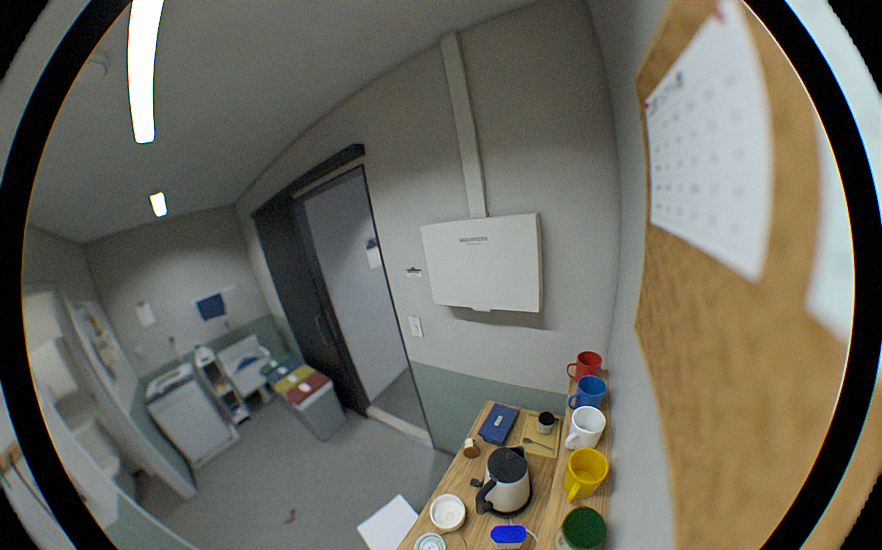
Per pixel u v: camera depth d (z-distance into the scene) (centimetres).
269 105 74.5
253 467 146.7
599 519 23.7
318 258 174.5
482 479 68.6
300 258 153.3
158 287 155.0
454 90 64.8
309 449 169.4
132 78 22.0
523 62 53.3
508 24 49.5
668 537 10.7
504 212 75.6
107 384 73.8
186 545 51.5
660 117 19.6
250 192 181.9
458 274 83.1
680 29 9.0
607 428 48.0
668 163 20.4
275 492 127.1
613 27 26.7
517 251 68.9
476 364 107.0
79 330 60.6
